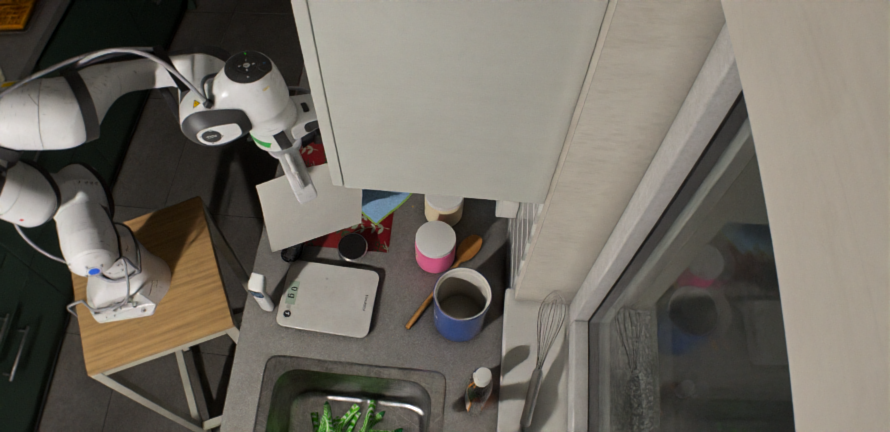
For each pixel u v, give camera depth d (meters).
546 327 1.273
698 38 0.629
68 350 2.326
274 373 1.415
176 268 1.507
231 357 2.345
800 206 0.242
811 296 0.228
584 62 0.720
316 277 1.512
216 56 0.992
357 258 1.530
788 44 0.257
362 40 0.719
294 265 1.525
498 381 1.424
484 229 1.604
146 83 0.981
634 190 0.909
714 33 0.619
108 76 0.914
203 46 0.992
